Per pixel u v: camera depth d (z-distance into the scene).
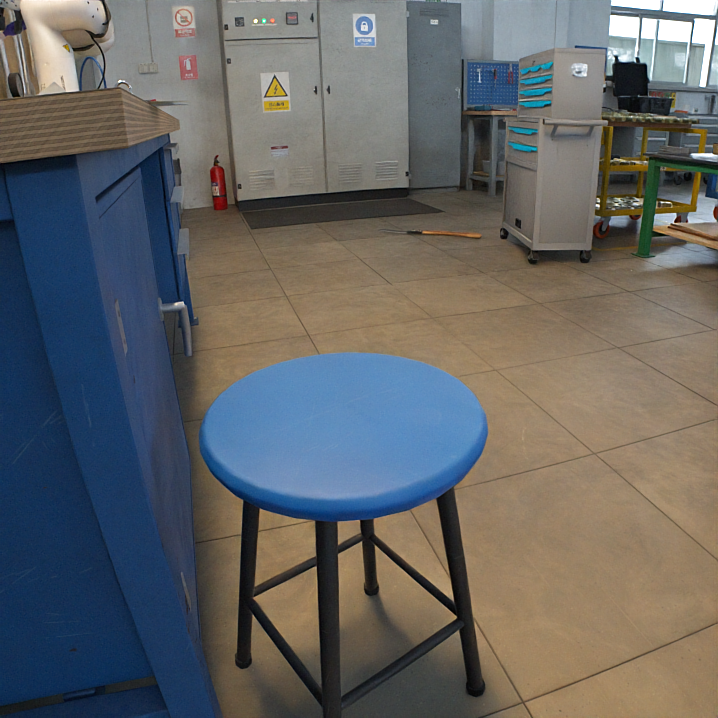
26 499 0.475
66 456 0.470
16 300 0.409
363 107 4.656
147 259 0.768
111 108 0.299
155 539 0.468
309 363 0.693
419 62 4.784
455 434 0.530
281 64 4.336
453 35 4.762
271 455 0.511
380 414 0.574
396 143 4.859
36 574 0.508
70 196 0.346
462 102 5.189
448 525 0.614
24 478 0.467
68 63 1.197
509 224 3.242
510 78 5.202
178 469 0.776
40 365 0.434
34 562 0.502
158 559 0.477
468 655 0.705
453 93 4.979
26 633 0.533
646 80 5.760
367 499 0.451
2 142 0.289
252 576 0.711
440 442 0.519
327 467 0.490
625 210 3.306
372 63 4.525
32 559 0.500
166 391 0.786
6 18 2.005
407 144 4.889
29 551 0.496
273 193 4.741
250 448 0.522
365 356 0.706
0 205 0.339
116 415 0.415
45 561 0.505
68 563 0.513
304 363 0.693
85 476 0.427
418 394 0.609
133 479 0.440
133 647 0.579
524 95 2.943
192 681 0.552
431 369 0.663
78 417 0.407
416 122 4.998
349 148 4.765
